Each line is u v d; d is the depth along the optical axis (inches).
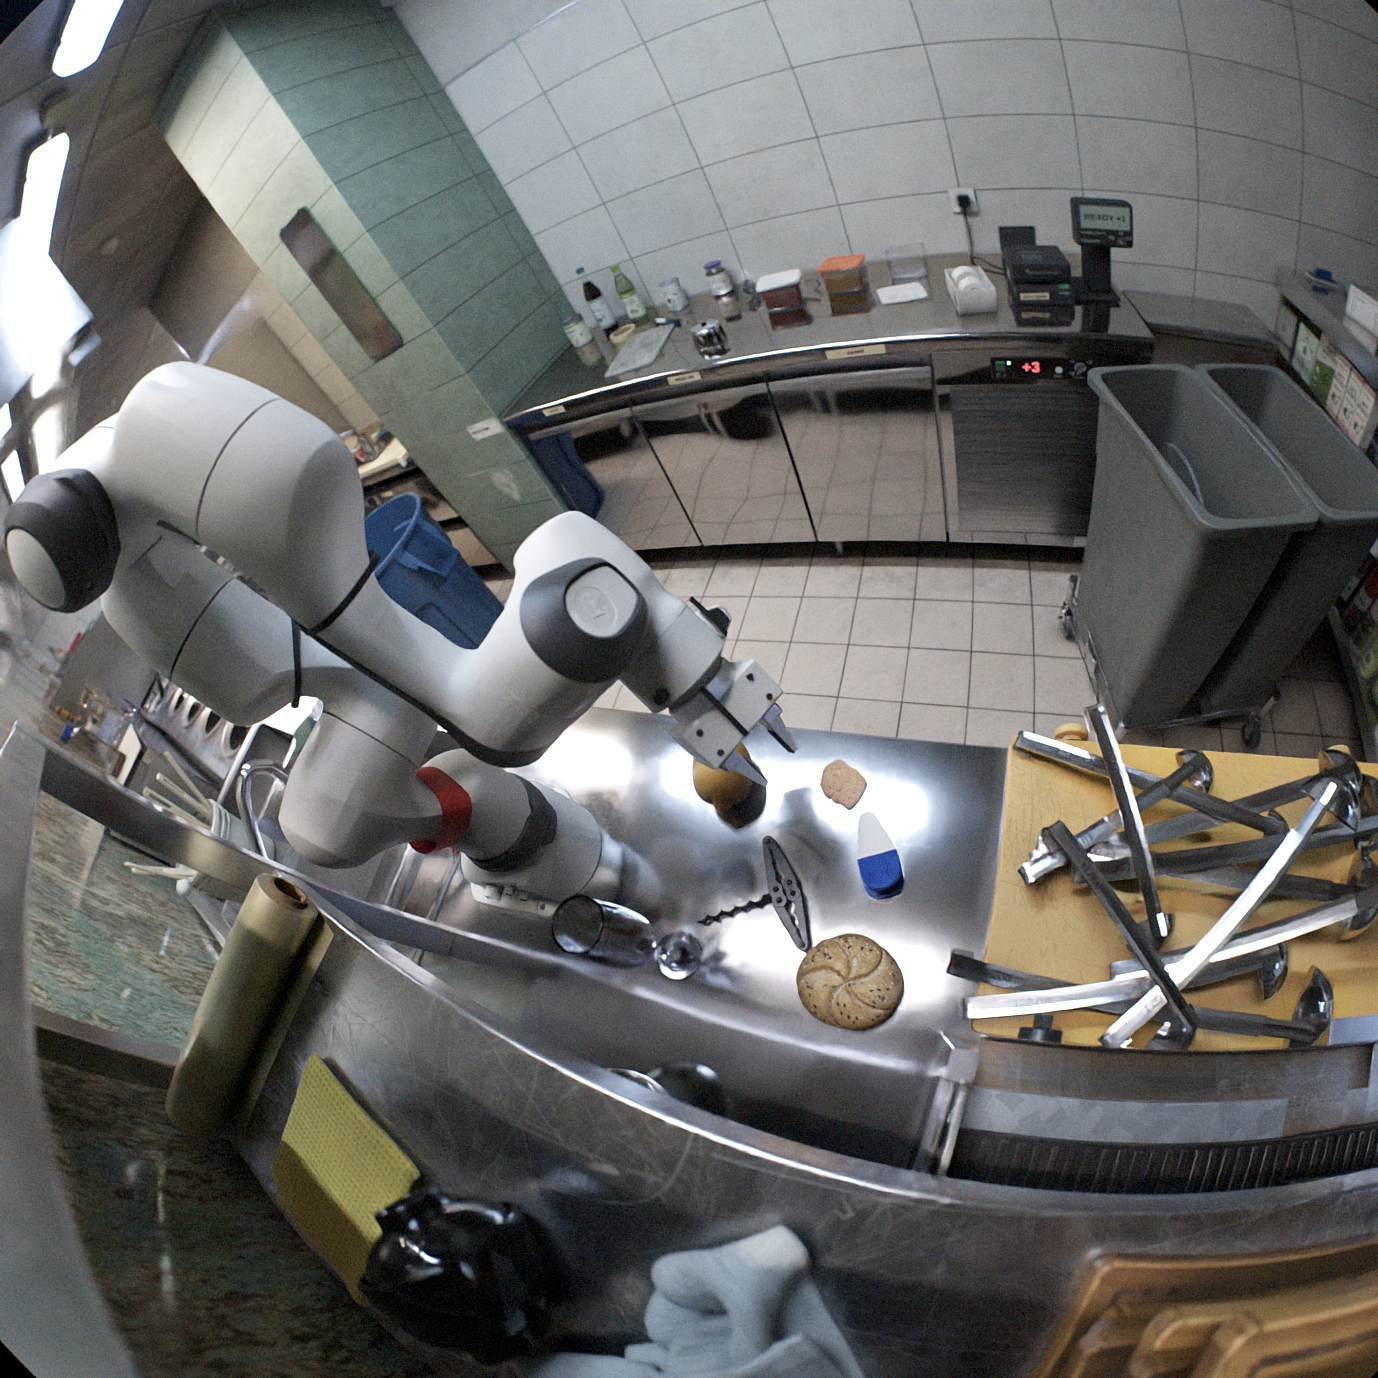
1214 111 20.11
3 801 4.89
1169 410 33.43
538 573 14.95
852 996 18.48
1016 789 21.20
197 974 25.46
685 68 39.22
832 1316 6.08
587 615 14.15
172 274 69.67
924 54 31.02
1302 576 24.81
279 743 55.51
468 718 15.80
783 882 23.12
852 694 66.10
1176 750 18.83
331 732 16.46
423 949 26.06
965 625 65.07
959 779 23.20
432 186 47.70
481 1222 7.30
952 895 20.73
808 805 25.31
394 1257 5.91
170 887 37.40
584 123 47.66
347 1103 11.46
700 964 23.02
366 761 16.67
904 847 22.60
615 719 32.28
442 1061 11.92
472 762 21.99
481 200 55.08
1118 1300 3.95
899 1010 19.07
